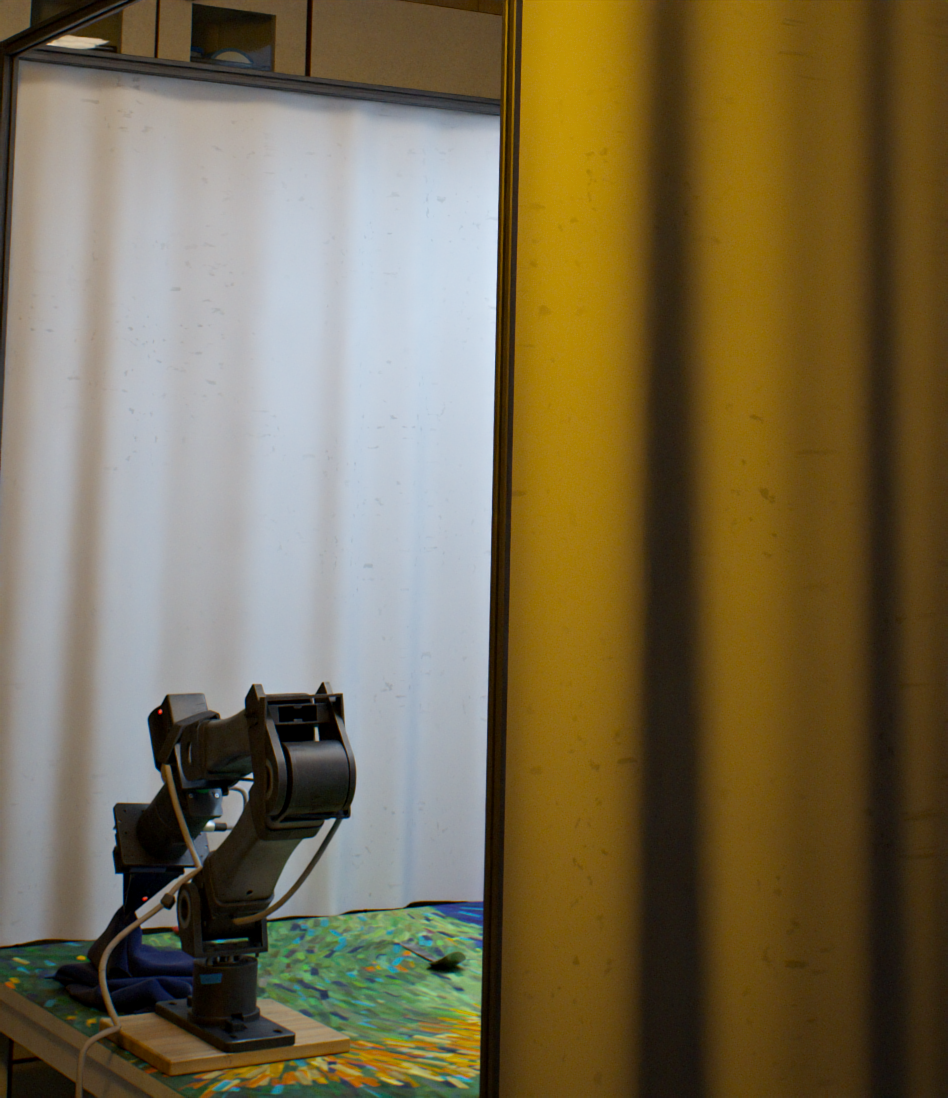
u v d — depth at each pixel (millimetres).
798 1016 1707
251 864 2176
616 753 1633
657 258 1698
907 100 1855
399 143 3059
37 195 2776
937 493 1837
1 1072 2594
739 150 1759
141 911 2793
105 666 2760
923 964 1788
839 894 1735
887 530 1802
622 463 1658
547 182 1664
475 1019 2352
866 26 1831
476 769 3026
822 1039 1715
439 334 3080
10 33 3335
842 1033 1723
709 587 1717
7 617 2716
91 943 2698
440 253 3091
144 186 2851
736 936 1700
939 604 1829
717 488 1727
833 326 1783
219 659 2852
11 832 2692
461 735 3030
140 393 2826
